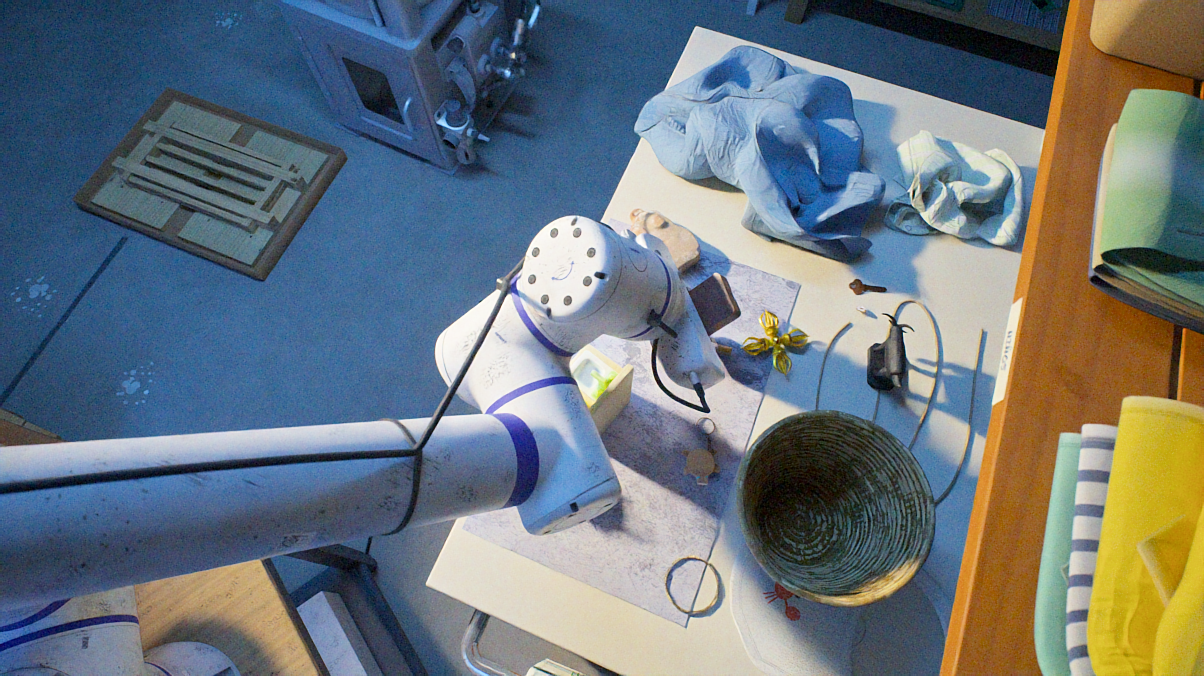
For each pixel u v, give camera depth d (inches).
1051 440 17.99
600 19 92.77
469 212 80.60
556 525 24.96
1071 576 15.15
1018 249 39.75
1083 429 16.47
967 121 43.48
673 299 27.88
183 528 15.33
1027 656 15.95
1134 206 18.28
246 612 38.16
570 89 87.93
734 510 33.95
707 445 35.19
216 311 75.66
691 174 40.61
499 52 74.12
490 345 26.27
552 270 24.67
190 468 14.63
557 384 25.86
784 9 93.35
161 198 80.63
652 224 39.17
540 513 23.99
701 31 46.65
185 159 82.08
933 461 34.86
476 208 80.82
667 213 40.85
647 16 92.95
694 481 34.47
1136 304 19.48
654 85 88.12
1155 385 18.58
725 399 36.17
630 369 31.42
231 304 76.00
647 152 42.63
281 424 70.50
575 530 33.55
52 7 94.46
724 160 39.20
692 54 45.83
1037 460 17.78
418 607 63.46
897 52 90.17
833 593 28.15
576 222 24.42
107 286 76.99
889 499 30.59
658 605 32.17
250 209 77.87
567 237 24.51
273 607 38.26
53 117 86.70
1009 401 18.42
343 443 18.84
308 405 71.29
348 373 72.68
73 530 13.80
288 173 79.83
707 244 39.99
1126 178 18.80
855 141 40.28
